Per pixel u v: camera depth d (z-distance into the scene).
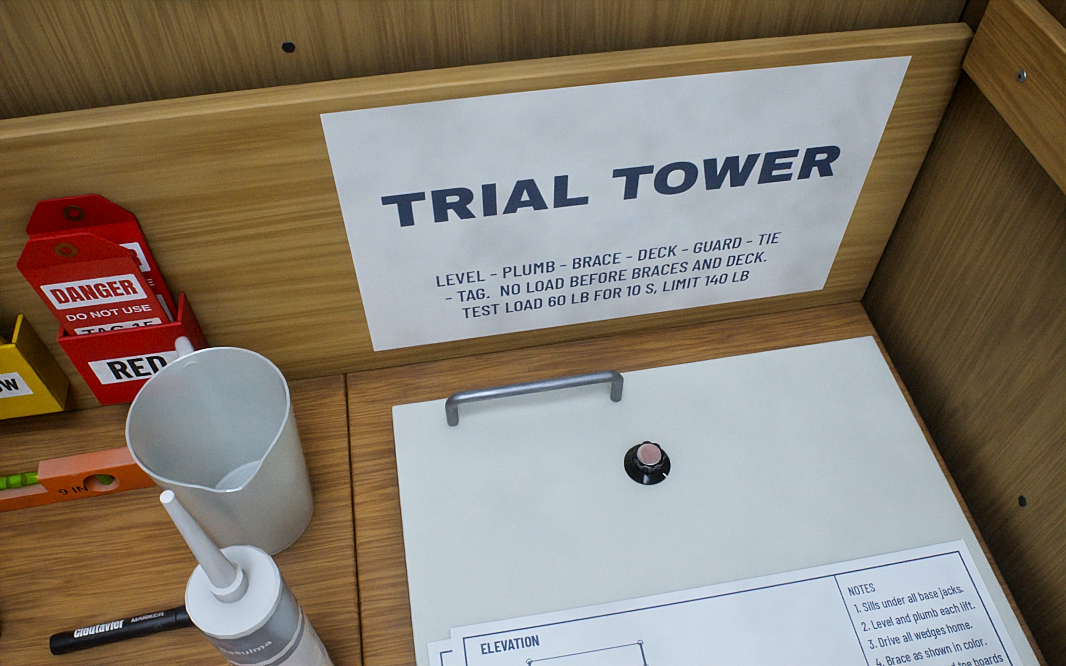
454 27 0.570
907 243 0.759
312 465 0.724
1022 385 0.627
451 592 0.635
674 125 0.628
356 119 0.573
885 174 0.710
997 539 0.680
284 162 0.589
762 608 0.627
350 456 0.734
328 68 0.576
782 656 0.605
